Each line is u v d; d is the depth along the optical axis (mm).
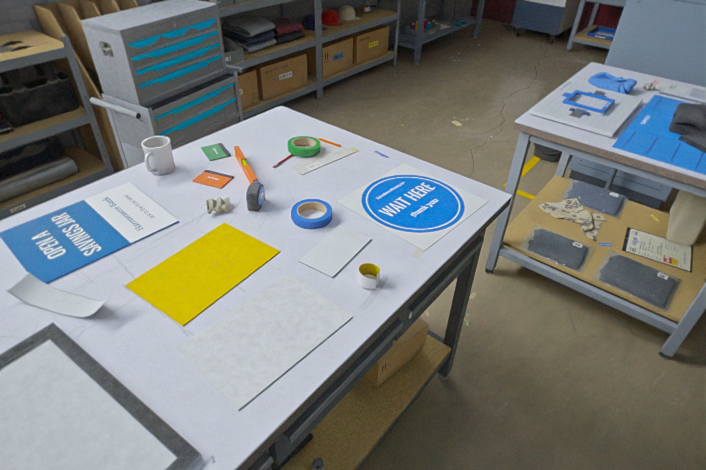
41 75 2664
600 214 2569
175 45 2309
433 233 1268
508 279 2449
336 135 1715
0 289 1070
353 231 1262
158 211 1311
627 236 2428
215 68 2592
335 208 1351
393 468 1668
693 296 2098
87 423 815
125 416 827
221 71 2628
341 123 3876
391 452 1713
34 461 762
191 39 2381
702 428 1815
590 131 1883
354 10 4753
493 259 2411
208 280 1104
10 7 2627
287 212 1331
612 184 3039
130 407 830
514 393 1918
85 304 1038
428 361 1765
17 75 2478
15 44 2517
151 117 2249
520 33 6125
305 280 1116
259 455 817
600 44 5309
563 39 5953
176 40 2312
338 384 1005
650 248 2355
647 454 1729
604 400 1902
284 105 4137
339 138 1697
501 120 3995
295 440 1006
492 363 2031
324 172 1508
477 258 1562
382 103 4221
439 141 3663
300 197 1392
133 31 2095
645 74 2430
